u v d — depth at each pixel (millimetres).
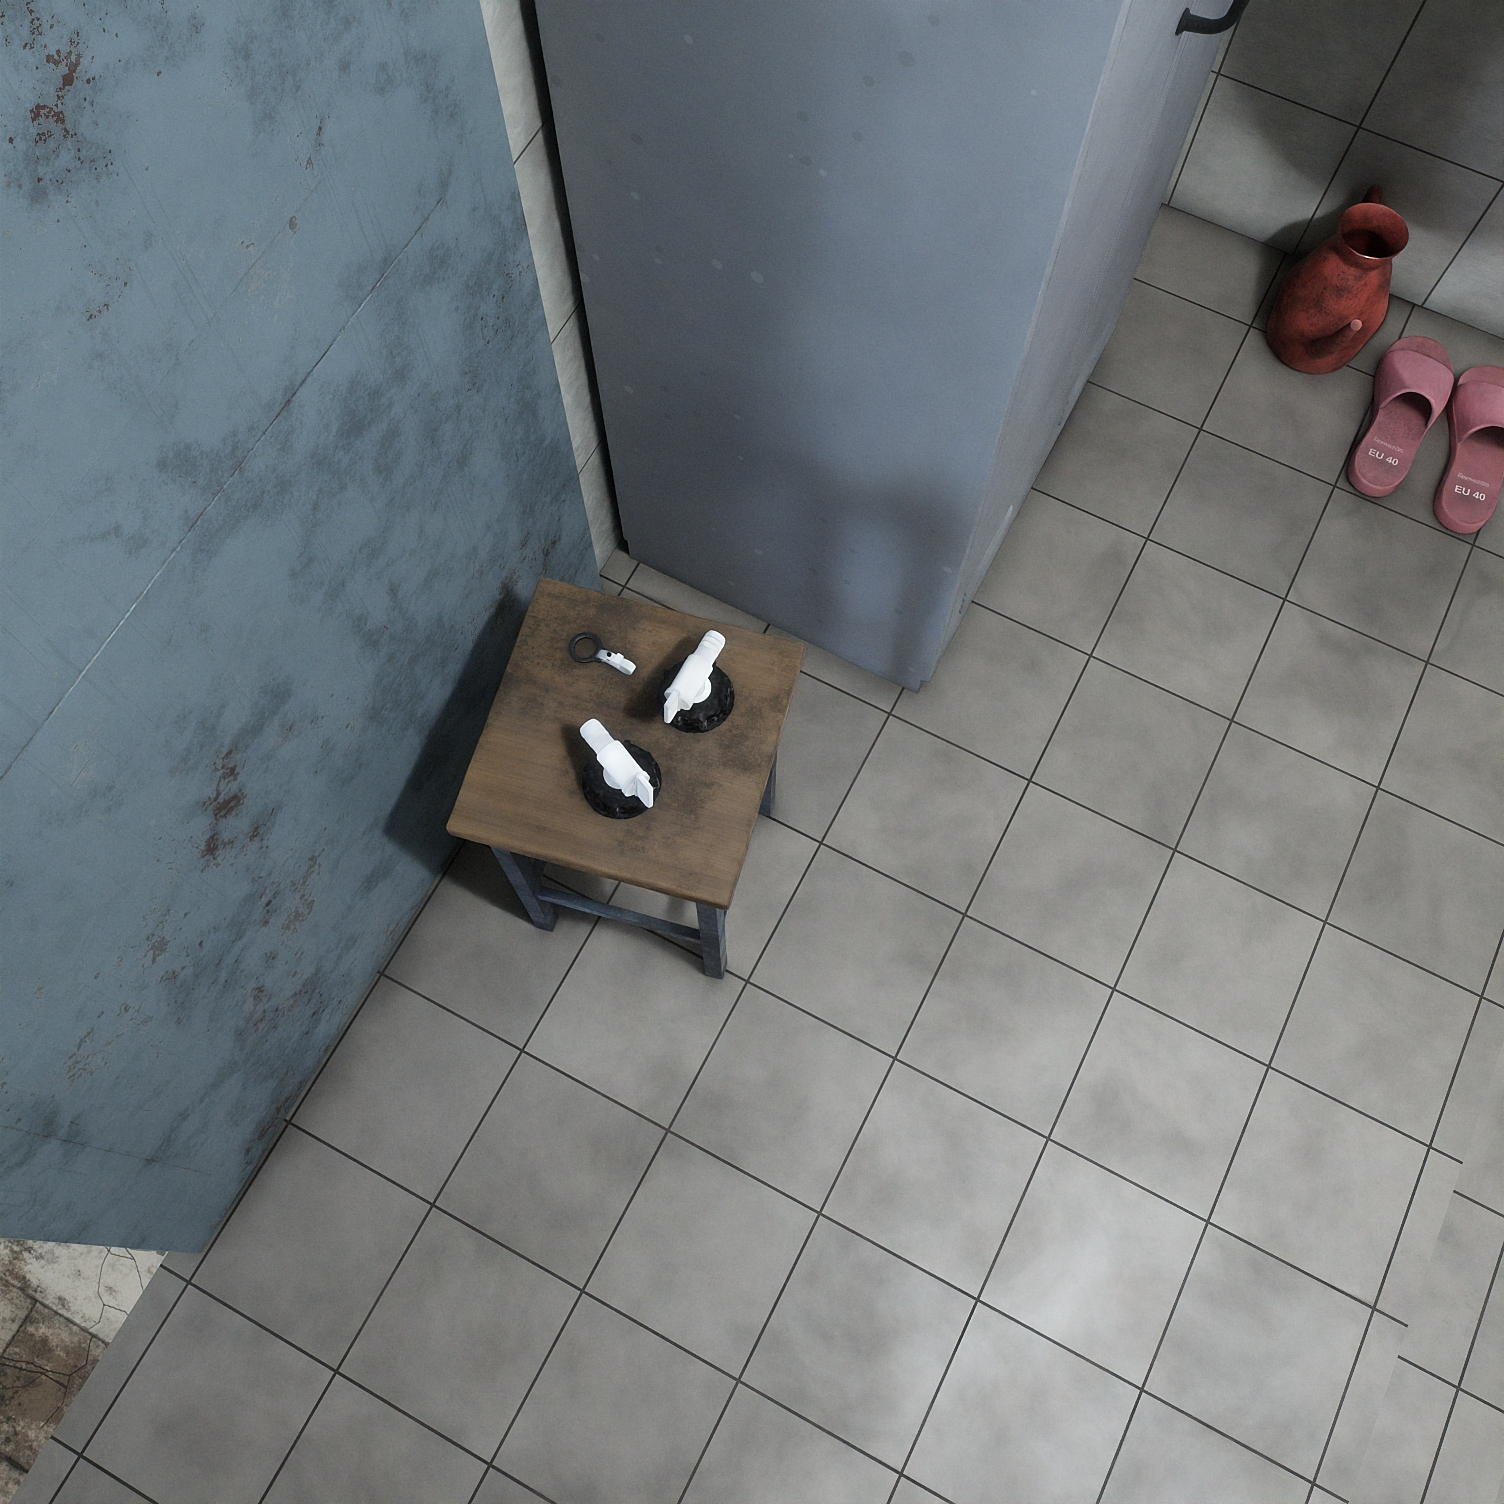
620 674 1403
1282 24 1827
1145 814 1818
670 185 1225
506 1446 1558
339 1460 1552
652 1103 1689
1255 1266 1625
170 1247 1528
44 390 799
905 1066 1704
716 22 1041
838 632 1828
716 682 1376
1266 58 1879
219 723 1132
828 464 1490
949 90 991
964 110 1000
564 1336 1597
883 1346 1594
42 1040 1104
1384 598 1928
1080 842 1805
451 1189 1653
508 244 1215
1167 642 1904
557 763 1370
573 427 1627
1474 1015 1727
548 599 1432
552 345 1477
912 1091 1694
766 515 1651
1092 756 1846
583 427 1654
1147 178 1482
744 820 1349
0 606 847
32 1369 1584
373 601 1280
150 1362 1587
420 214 1070
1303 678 1886
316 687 1255
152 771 1075
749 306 1319
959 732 1858
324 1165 1663
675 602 1925
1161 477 1995
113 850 1075
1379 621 1916
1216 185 2090
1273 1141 1674
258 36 828
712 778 1364
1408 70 1799
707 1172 1661
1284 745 1852
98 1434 1561
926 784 1832
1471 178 1884
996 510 1612
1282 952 1755
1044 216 1048
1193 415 2032
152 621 990
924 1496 1541
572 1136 1675
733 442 1545
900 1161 1665
